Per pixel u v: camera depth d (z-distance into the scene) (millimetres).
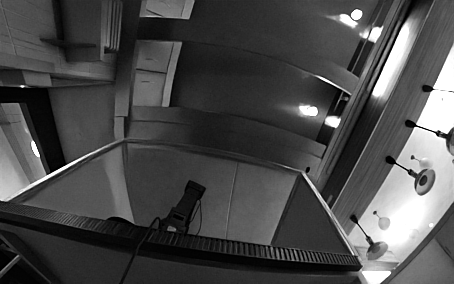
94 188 497
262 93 1286
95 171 472
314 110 1402
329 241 746
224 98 1236
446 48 603
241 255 333
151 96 817
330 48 992
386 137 1471
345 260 458
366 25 756
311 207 961
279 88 1277
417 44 665
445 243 643
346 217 2214
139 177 1420
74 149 769
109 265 295
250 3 551
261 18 692
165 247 274
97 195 536
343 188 1873
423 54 732
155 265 288
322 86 1309
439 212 3304
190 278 396
